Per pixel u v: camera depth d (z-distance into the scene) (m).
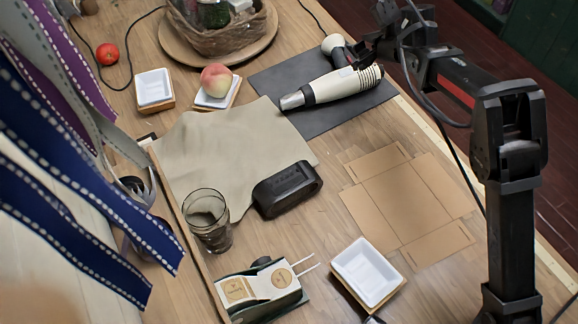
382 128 1.060
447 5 2.694
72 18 1.463
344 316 0.819
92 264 0.308
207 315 0.564
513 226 0.598
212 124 1.038
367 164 1.002
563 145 2.067
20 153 0.408
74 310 0.053
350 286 0.803
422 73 0.744
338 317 0.818
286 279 0.798
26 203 0.243
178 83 1.187
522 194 0.588
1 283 0.050
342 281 0.819
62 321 0.051
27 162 0.416
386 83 1.137
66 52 0.408
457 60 0.700
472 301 0.819
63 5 0.485
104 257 0.315
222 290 0.724
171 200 0.649
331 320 0.816
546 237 1.816
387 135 1.048
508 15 2.363
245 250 0.905
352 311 0.823
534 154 0.570
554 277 0.834
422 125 1.058
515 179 0.595
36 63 0.300
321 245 0.901
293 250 0.899
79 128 0.475
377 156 1.013
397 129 1.056
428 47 0.758
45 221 0.259
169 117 1.121
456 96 0.662
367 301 0.784
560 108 2.193
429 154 1.007
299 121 1.083
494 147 0.565
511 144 0.573
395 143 1.031
